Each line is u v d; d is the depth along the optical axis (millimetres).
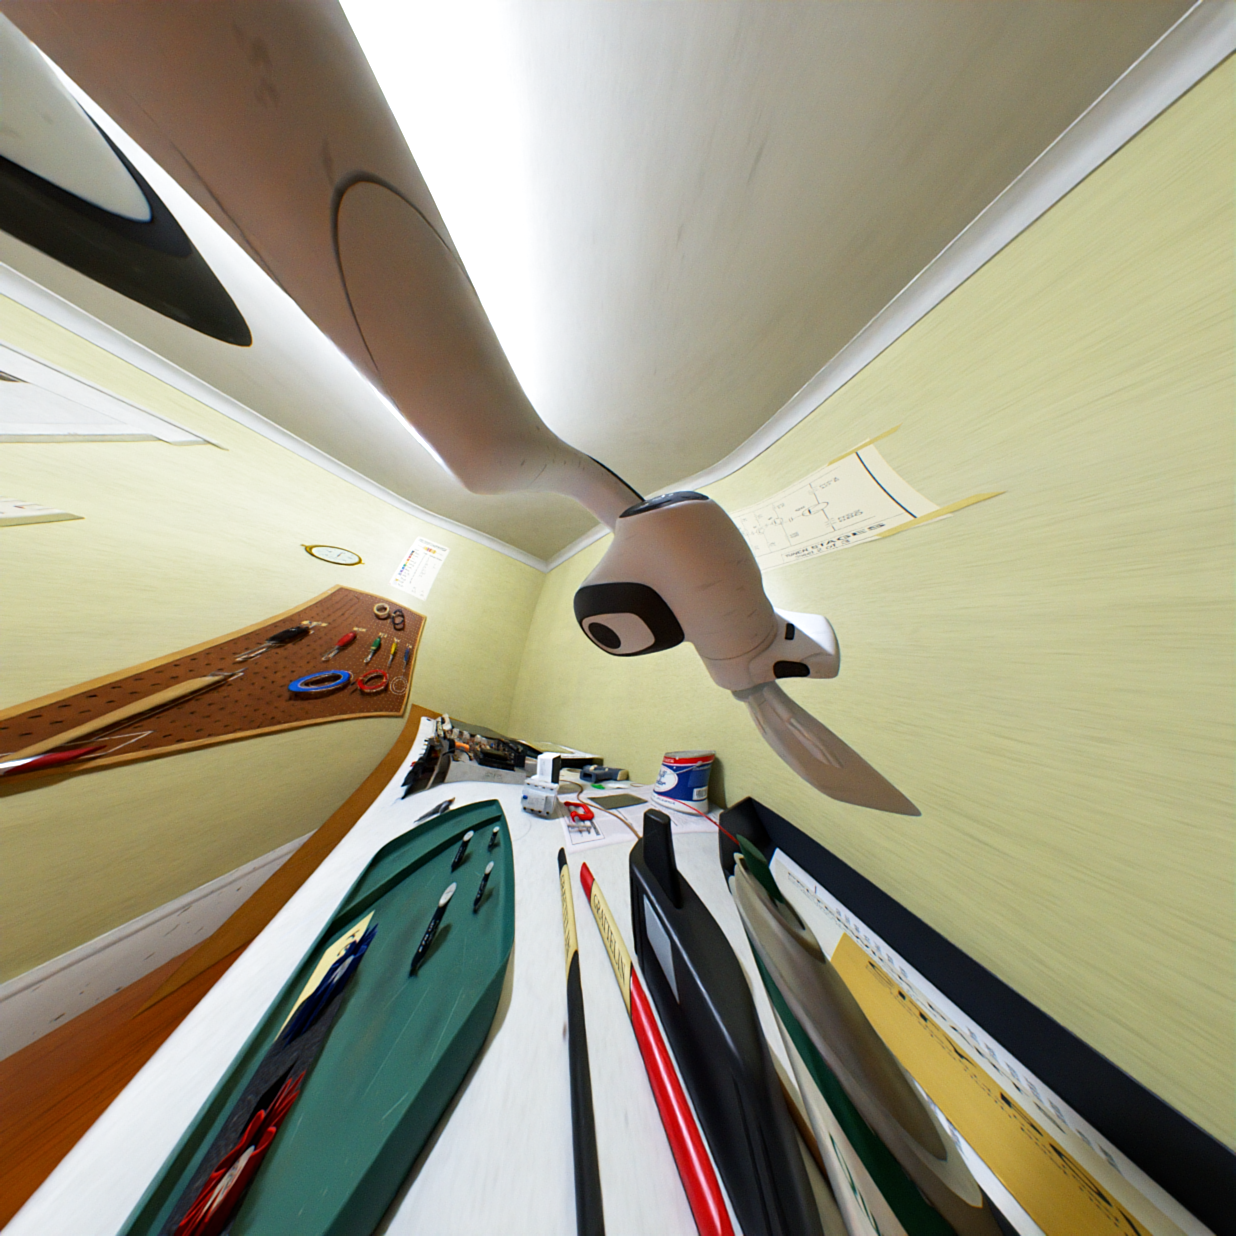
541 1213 197
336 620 1162
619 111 636
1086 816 358
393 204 122
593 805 446
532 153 665
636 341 735
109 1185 219
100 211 156
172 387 1261
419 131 696
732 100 628
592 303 716
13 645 978
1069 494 448
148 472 1143
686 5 609
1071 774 364
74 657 990
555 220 684
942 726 391
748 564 134
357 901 265
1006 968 368
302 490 1287
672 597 163
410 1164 198
